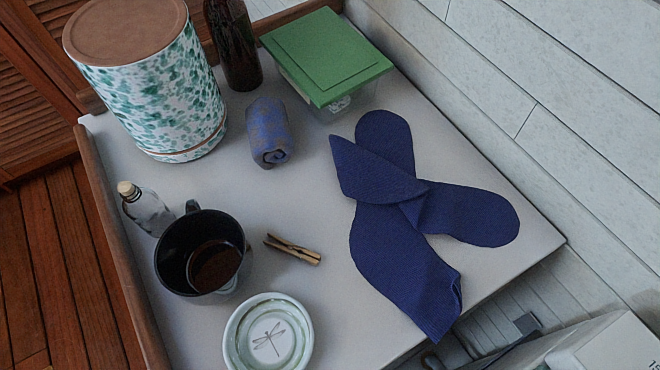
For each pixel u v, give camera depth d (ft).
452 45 1.612
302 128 1.871
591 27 1.077
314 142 1.825
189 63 1.441
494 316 2.444
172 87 1.431
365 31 2.198
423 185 1.605
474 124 1.729
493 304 2.379
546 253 1.509
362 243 1.539
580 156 1.310
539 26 1.219
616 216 1.295
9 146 4.499
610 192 1.272
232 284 1.298
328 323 1.404
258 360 1.324
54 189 5.142
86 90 1.846
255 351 1.340
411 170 1.710
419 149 1.782
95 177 1.649
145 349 1.288
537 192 1.576
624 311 1.229
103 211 1.562
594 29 1.073
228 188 1.713
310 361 1.342
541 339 1.675
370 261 1.502
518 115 1.470
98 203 1.584
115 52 1.313
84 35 1.365
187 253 1.507
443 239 1.553
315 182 1.712
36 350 4.110
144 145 1.668
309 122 1.888
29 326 4.241
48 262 4.617
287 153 1.674
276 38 1.849
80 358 4.054
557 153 1.391
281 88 2.012
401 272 1.478
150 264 1.546
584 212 1.409
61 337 4.170
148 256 1.563
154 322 1.390
